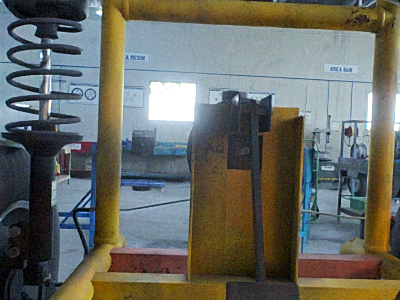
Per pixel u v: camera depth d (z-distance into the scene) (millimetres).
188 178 9995
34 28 9571
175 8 756
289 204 624
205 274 623
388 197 780
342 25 775
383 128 776
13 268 802
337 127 10281
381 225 780
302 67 10160
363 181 6797
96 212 769
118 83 763
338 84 10254
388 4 771
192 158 588
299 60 10148
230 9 759
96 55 9714
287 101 10153
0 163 722
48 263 1007
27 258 797
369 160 799
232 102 612
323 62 10203
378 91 782
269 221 624
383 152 777
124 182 7427
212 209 621
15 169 768
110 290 581
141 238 3988
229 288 443
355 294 593
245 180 621
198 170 618
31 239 790
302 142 592
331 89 10242
